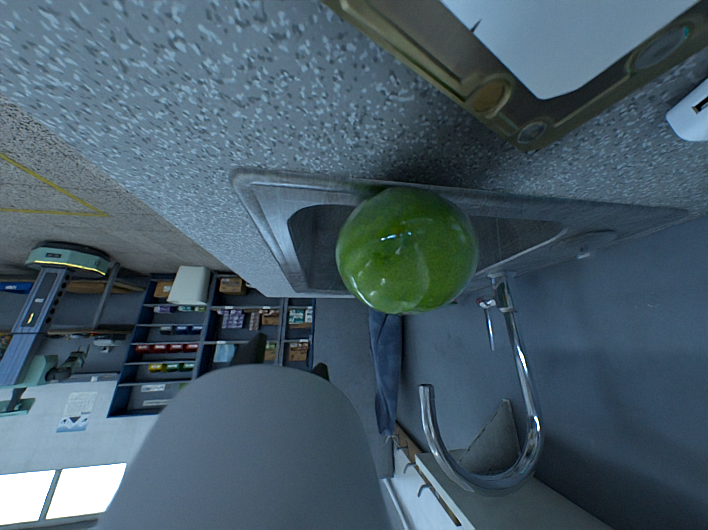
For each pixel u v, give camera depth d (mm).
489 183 191
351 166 169
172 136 141
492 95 98
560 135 118
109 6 87
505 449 479
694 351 258
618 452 321
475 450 469
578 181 191
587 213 237
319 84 115
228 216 232
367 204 159
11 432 2626
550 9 72
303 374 76
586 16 74
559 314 408
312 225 489
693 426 257
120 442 2750
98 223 1896
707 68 112
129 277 3379
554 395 412
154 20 91
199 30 94
